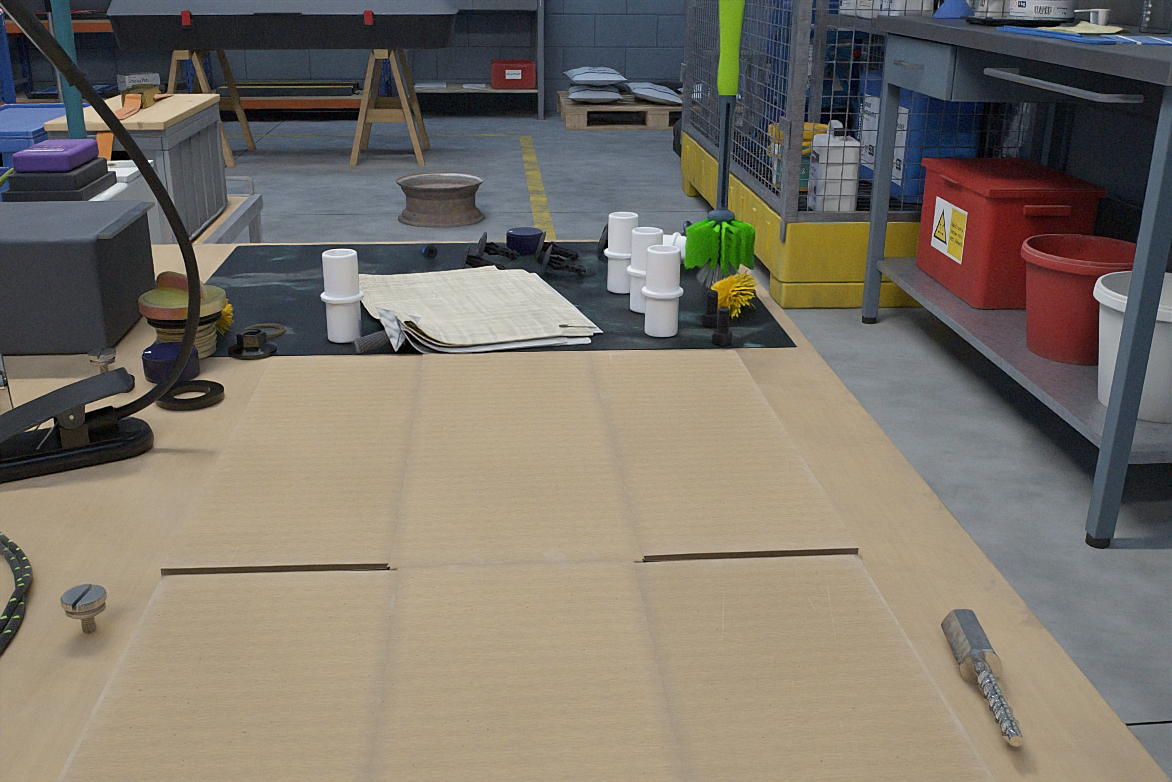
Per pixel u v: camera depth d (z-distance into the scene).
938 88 2.810
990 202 2.829
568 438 0.575
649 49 8.168
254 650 0.396
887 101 3.230
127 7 5.584
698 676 0.385
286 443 0.565
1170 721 1.655
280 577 0.443
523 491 0.517
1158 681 1.744
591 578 0.445
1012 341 2.683
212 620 0.414
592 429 0.586
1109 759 0.356
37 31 0.489
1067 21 2.727
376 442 0.568
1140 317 1.982
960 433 2.670
